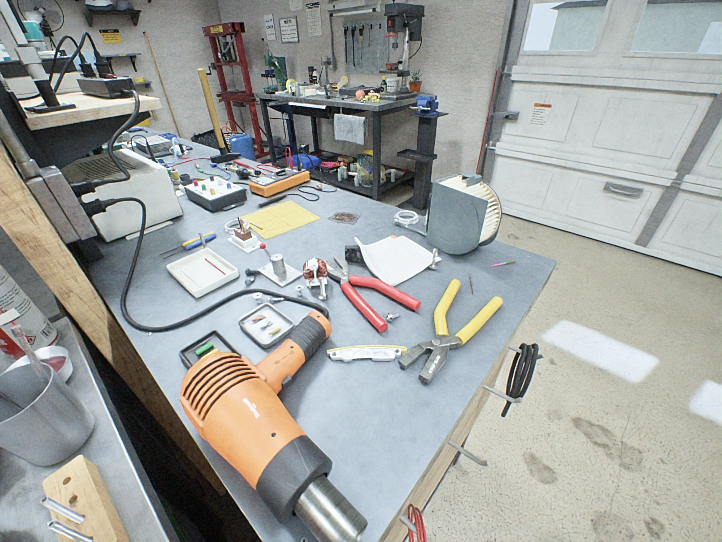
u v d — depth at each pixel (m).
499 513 0.996
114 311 0.528
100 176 0.710
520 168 2.486
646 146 1.911
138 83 3.641
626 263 2.089
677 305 1.743
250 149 3.901
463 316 0.495
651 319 1.664
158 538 0.275
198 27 4.003
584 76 1.940
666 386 1.336
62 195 0.485
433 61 2.580
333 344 0.457
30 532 0.278
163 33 3.756
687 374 1.379
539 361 1.473
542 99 2.170
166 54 3.864
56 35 3.092
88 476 0.291
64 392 0.322
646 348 1.508
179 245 0.703
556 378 1.395
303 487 0.258
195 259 0.648
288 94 2.951
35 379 0.335
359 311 0.512
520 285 0.553
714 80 1.577
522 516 0.986
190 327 0.493
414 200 2.822
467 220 0.567
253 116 4.081
